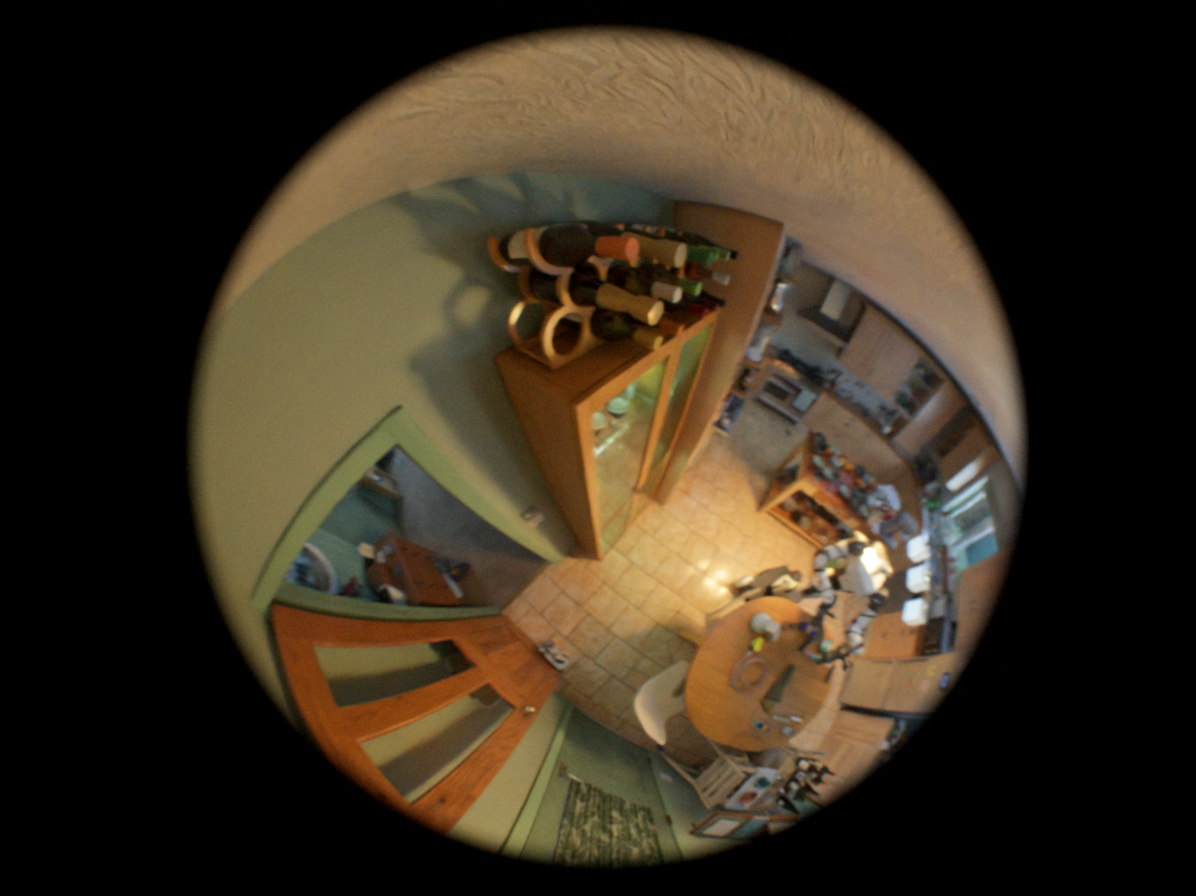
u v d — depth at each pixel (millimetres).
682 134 95
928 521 966
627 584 1896
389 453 2738
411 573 1208
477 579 1843
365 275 169
